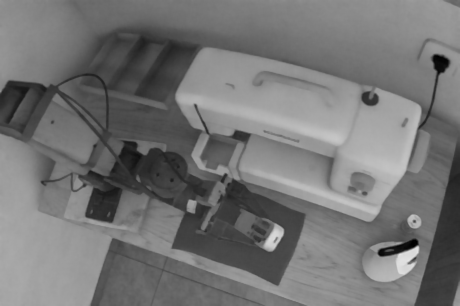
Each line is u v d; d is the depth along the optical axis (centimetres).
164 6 71.3
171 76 79.4
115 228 84.2
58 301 125.6
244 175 79.5
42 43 67.4
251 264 83.9
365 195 70.4
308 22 68.9
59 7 64.5
